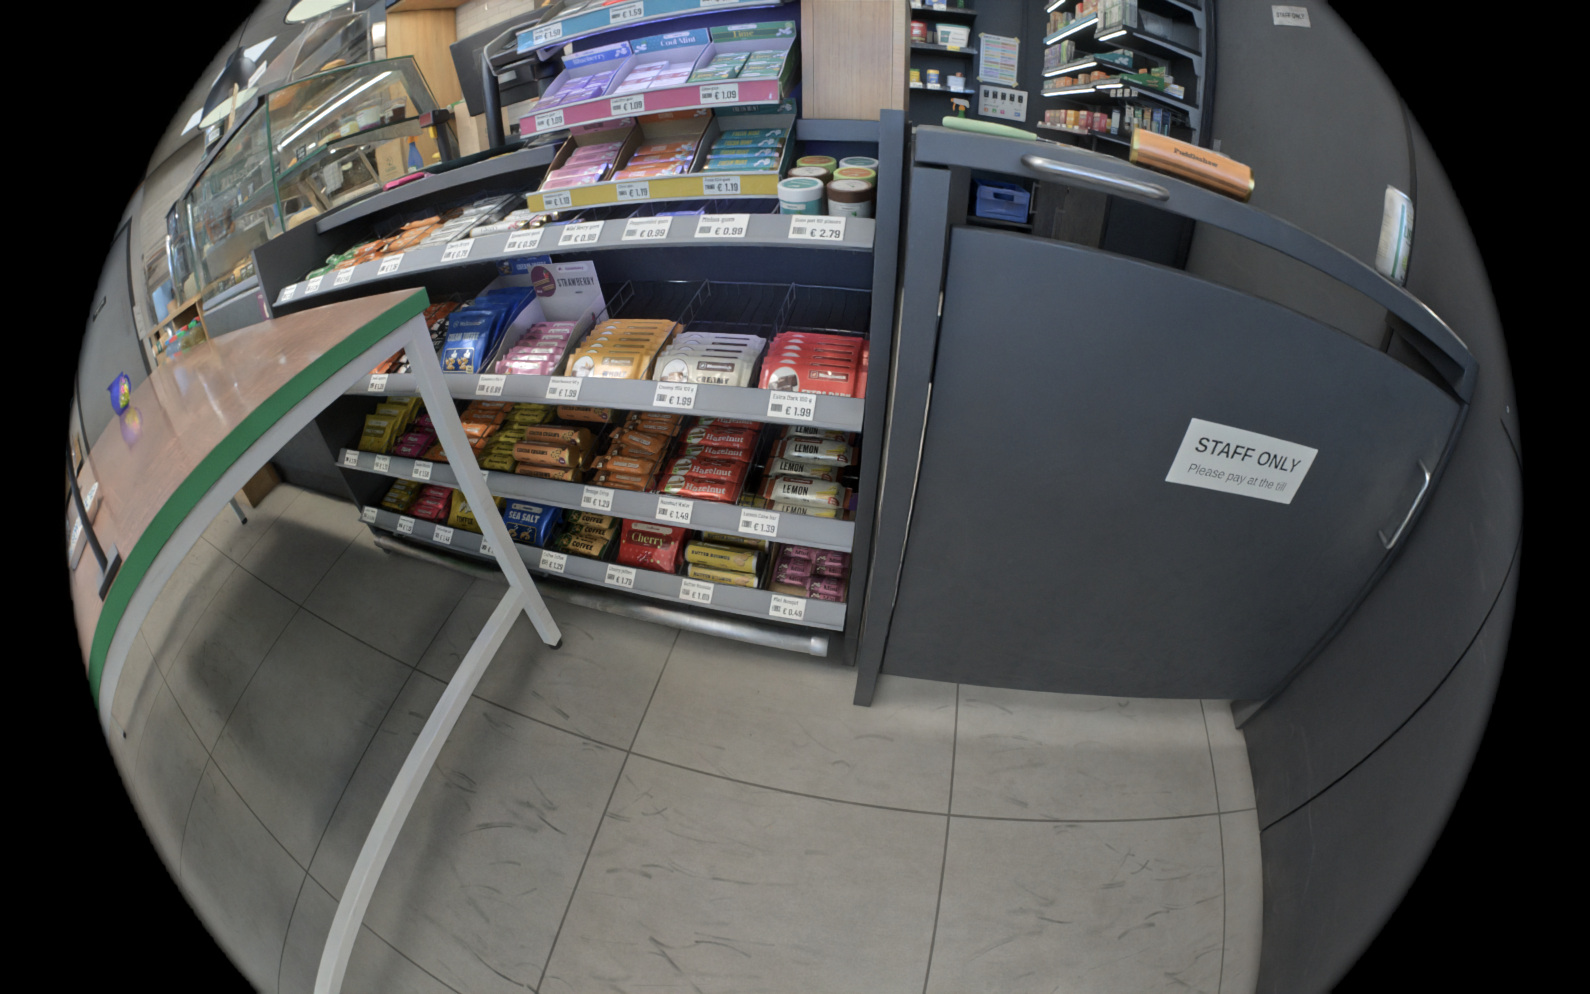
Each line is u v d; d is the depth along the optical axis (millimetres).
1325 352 376
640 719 973
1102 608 702
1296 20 373
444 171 746
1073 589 690
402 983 474
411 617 1131
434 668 1026
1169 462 528
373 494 1195
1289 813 589
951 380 537
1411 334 387
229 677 885
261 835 591
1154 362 461
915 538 691
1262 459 484
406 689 974
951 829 796
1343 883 333
